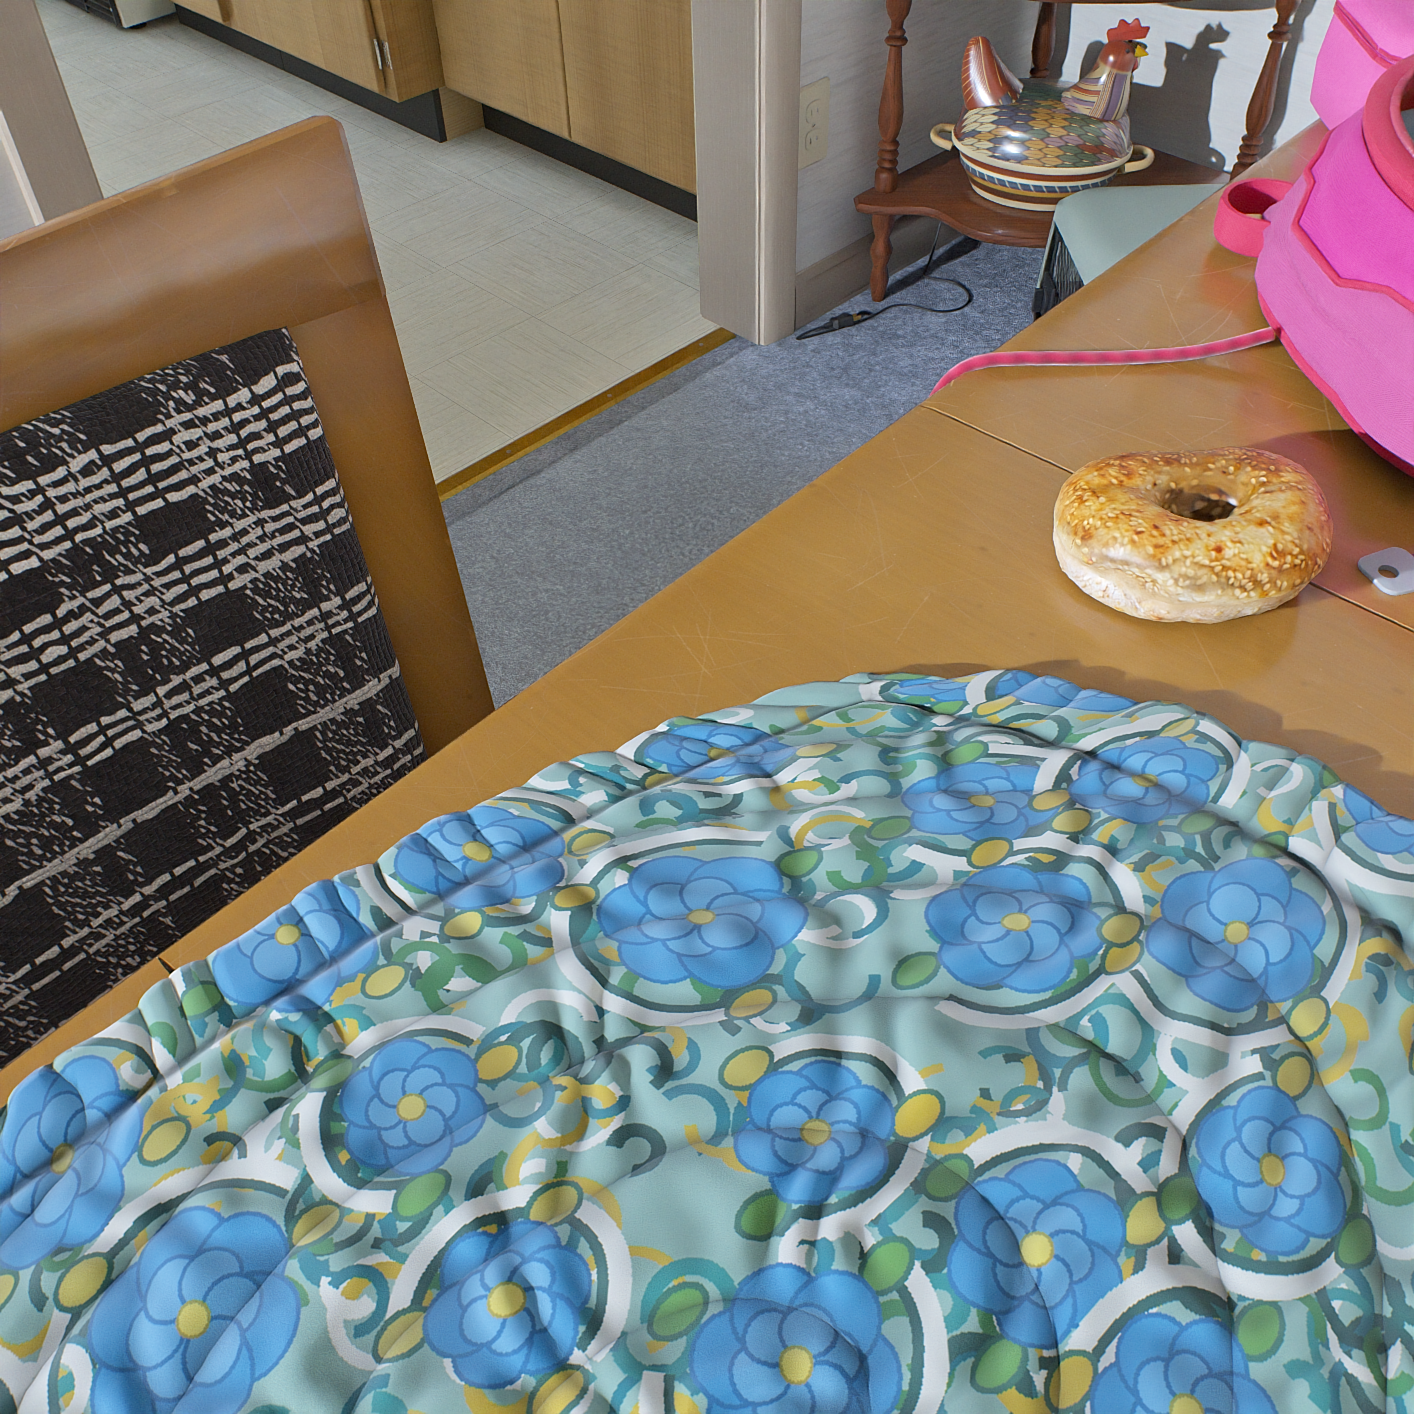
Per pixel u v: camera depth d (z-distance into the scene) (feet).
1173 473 1.581
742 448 5.924
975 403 1.864
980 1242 1.039
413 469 1.891
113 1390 0.975
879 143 6.200
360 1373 0.988
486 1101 1.138
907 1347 0.990
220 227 1.633
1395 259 1.669
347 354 1.778
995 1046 1.158
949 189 6.347
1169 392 1.874
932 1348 0.985
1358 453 1.767
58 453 1.586
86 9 9.855
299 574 1.814
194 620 1.741
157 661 1.728
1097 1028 1.169
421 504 1.918
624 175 7.640
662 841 1.326
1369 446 1.724
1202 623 1.546
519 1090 1.147
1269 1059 1.139
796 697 1.452
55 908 1.748
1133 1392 0.963
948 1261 1.029
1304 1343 0.979
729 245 6.274
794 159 5.929
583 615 5.190
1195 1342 0.986
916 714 1.432
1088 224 5.432
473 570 5.392
